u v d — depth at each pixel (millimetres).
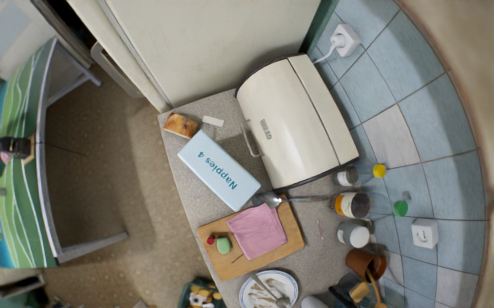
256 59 553
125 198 1352
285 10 372
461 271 159
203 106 626
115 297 1147
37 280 958
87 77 1347
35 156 600
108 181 1372
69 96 1525
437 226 259
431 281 254
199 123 613
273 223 536
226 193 424
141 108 1514
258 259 515
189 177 576
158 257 1269
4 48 529
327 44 471
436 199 263
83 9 181
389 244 449
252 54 521
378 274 417
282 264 530
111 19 242
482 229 126
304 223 559
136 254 1260
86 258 1205
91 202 1323
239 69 578
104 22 233
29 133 622
